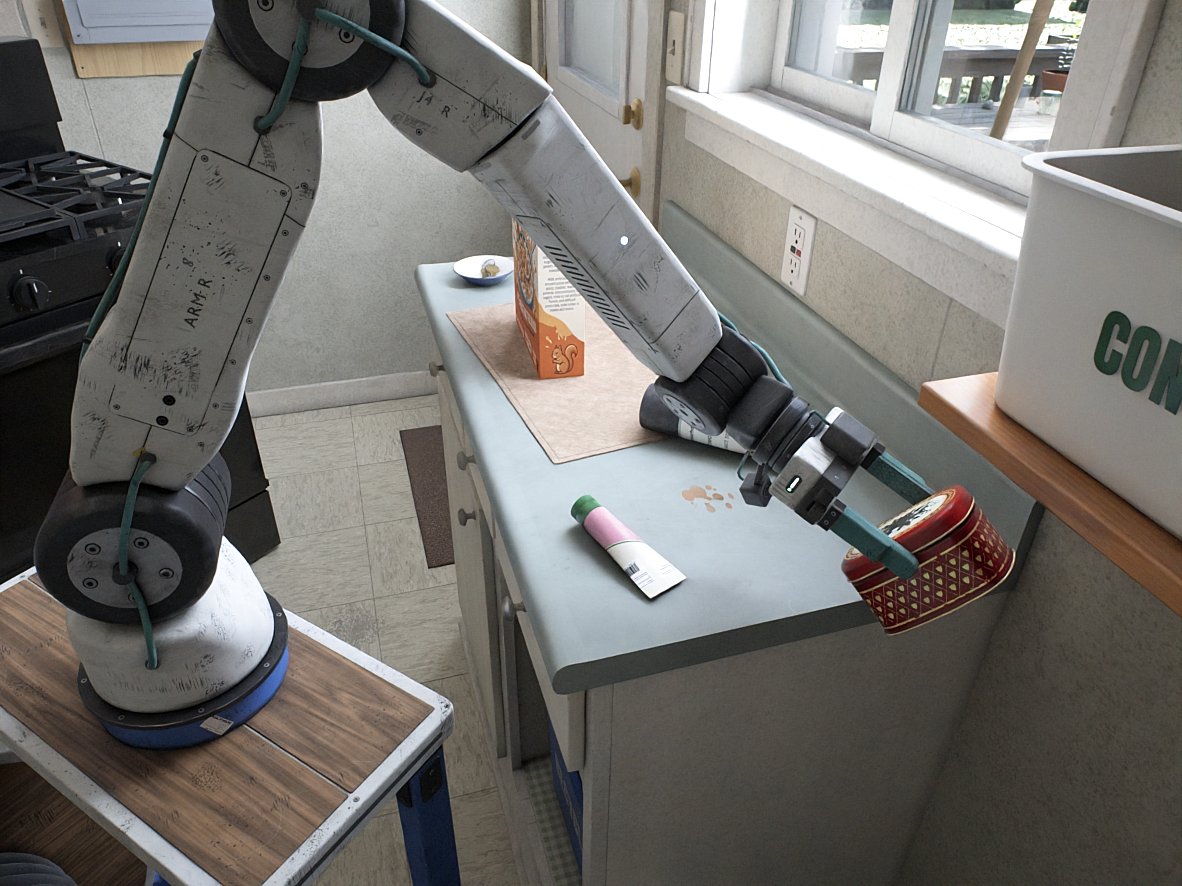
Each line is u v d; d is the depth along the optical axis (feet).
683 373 2.341
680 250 5.114
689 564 2.771
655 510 3.016
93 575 2.094
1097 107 2.226
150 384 1.940
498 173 1.925
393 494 8.042
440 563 7.186
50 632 2.754
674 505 3.043
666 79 5.086
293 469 8.364
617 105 5.932
